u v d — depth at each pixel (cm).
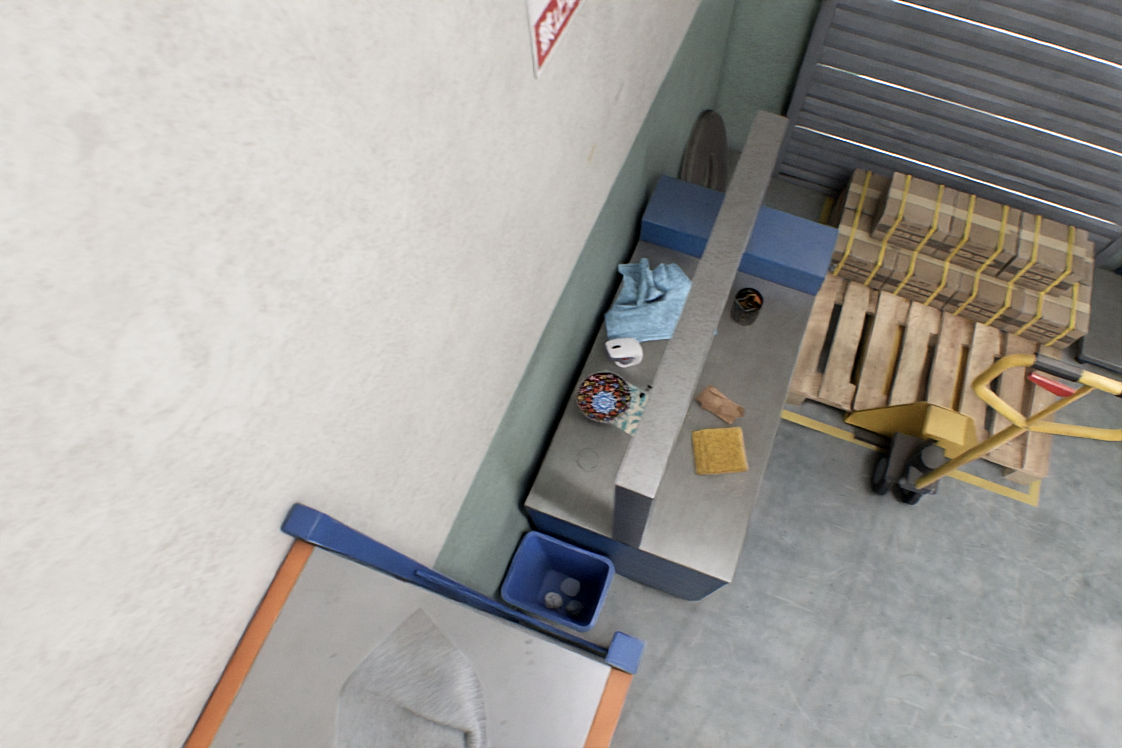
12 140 31.9
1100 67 216.1
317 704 65.8
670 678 230.0
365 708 65.6
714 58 248.7
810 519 252.2
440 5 64.3
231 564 62.8
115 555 48.1
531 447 174.2
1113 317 276.3
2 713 42.3
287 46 47.4
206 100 42.4
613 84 131.6
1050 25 211.3
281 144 50.4
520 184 102.1
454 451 115.4
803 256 192.5
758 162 145.5
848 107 267.2
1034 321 256.3
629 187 180.8
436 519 118.5
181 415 50.0
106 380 42.4
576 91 111.9
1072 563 247.3
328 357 67.1
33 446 38.8
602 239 170.8
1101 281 283.1
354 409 76.1
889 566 245.9
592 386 183.5
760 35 259.0
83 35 33.4
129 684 54.1
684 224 196.0
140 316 43.3
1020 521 253.2
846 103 265.4
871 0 225.5
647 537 170.7
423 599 69.9
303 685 66.4
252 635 68.2
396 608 69.5
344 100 55.7
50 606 43.8
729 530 171.7
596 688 66.9
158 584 53.7
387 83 60.6
